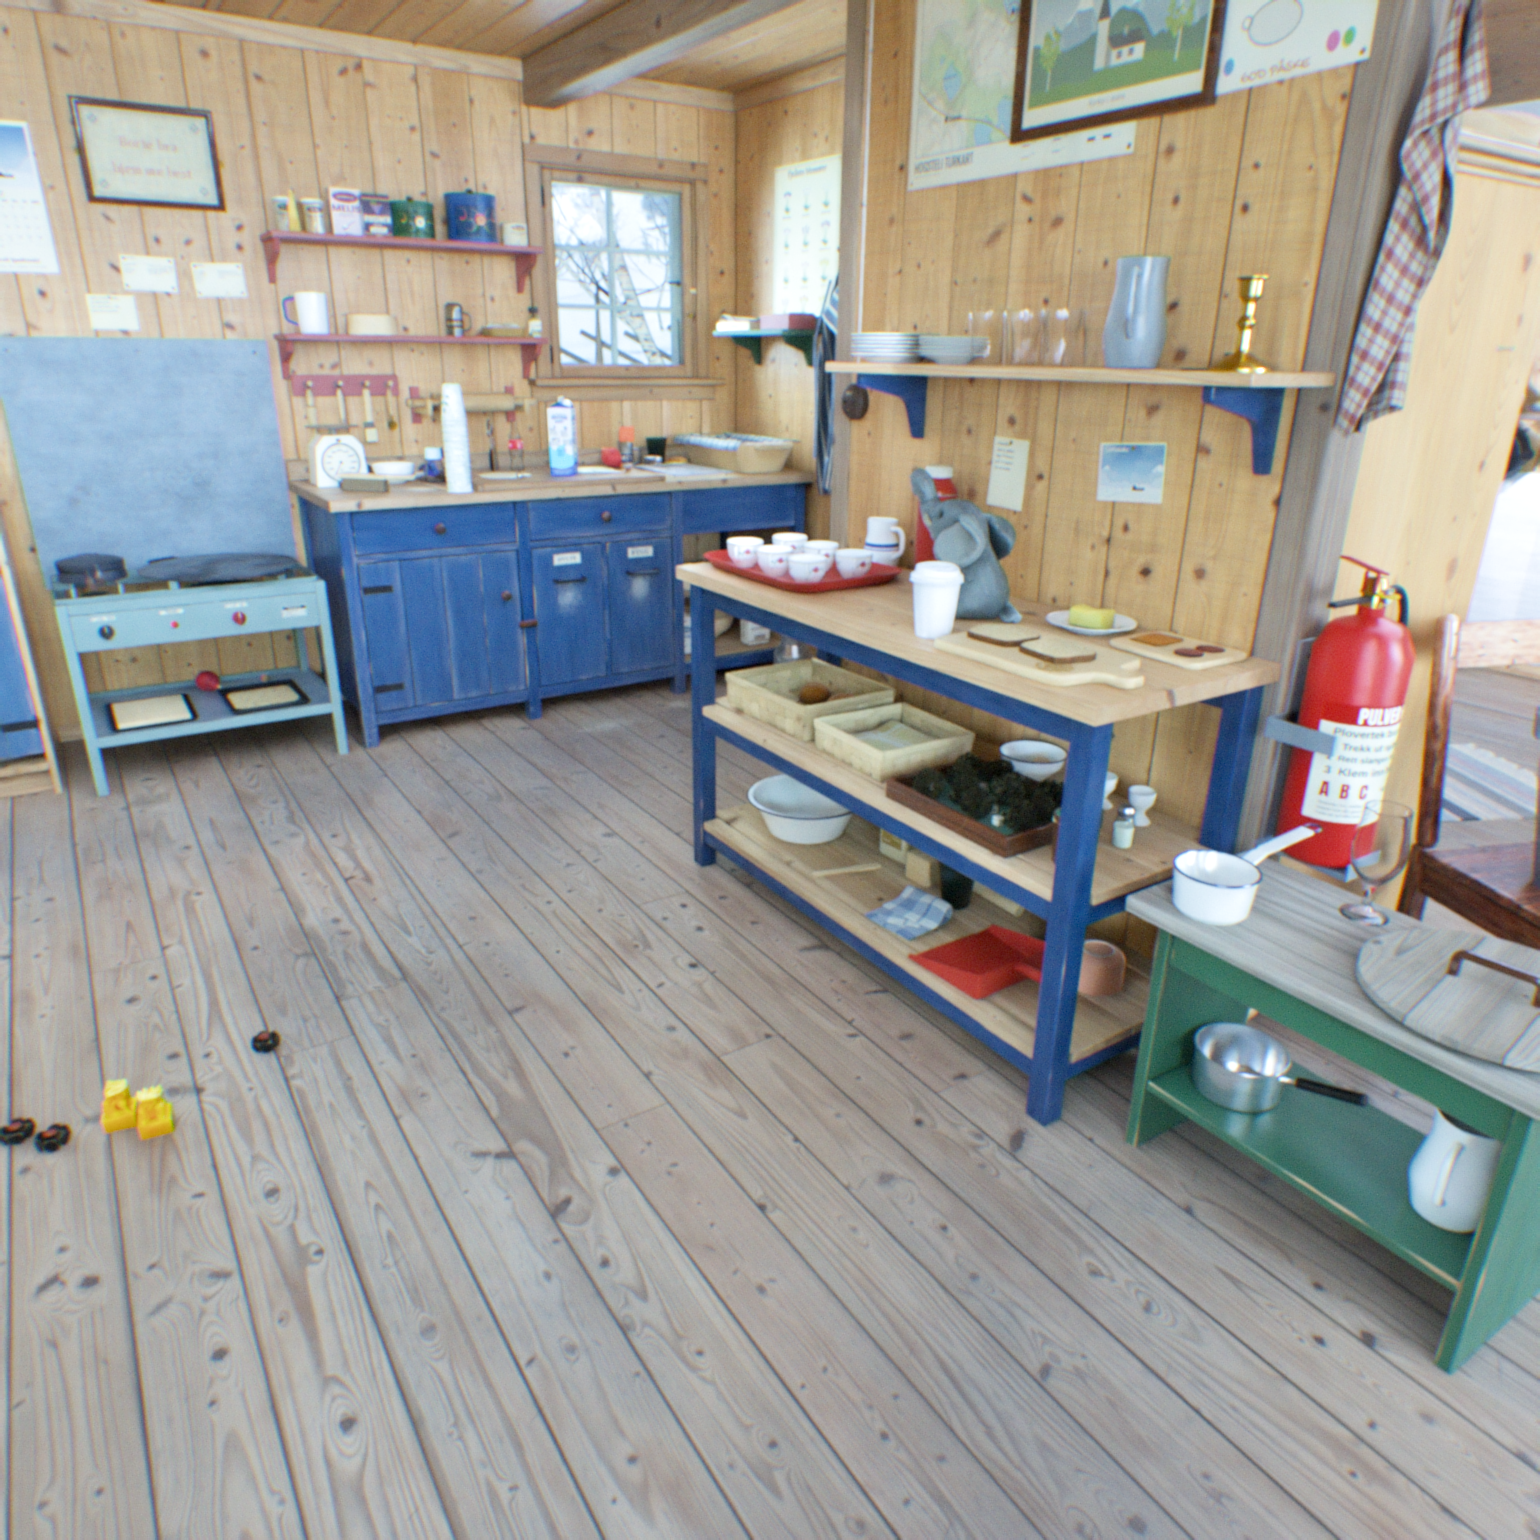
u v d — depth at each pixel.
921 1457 1.309
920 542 2.355
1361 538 1.836
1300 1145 1.636
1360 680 1.683
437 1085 1.961
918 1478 1.285
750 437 4.413
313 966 2.333
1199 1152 1.819
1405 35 1.474
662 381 4.335
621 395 4.332
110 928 2.474
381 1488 1.265
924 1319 1.497
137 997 2.214
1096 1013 1.974
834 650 2.145
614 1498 1.258
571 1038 2.100
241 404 3.596
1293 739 1.778
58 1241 1.608
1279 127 1.640
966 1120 1.889
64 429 3.352
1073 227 1.993
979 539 1.982
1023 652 1.771
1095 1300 1.531
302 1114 1.882
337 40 3.439
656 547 3.968
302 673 3.851
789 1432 1.338
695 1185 1.734
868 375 2.290
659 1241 1.623
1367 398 1.603
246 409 3.609
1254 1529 1.232
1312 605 1.780
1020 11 1.973
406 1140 1.825
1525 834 3.062
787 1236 1.636
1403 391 1.608
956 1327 1.486
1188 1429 1.347
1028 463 2.185
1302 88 1.601
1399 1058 1.409
